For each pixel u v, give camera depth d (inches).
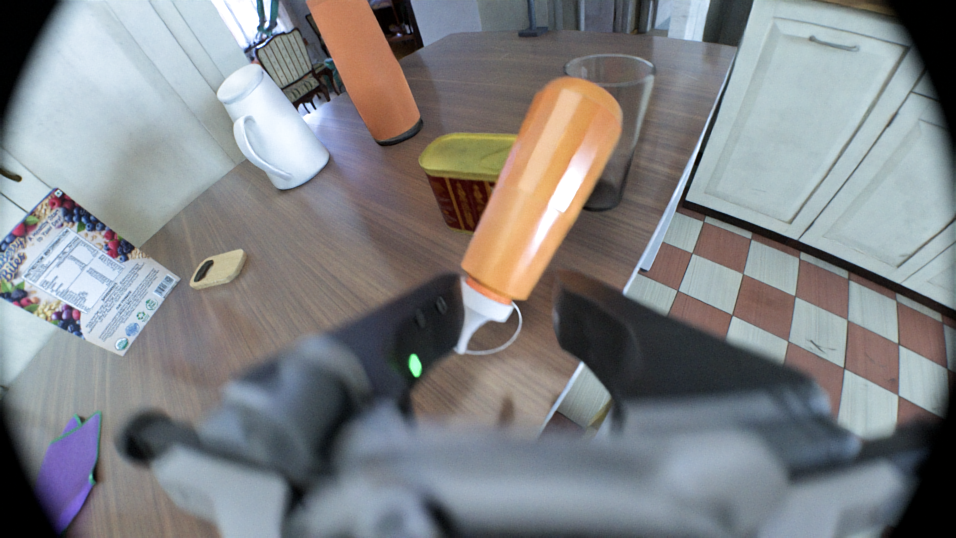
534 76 20.27
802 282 34.76
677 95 15.23
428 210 13.38
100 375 12.08
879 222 25.25
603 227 10.65
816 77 22.01
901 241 24.25
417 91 23.29
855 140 22.70
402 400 2.05
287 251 14.07
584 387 34.87
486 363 8.62
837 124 23.19
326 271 12.51
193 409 9.66
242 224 17.01
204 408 9.60
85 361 13.17
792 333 31.51
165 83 19.53
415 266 11.52
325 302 11.44
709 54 18.11
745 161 33.31
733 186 36.72
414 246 12.19
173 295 14.50
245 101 13.69
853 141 22.90
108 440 9.47
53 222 9.16
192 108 21.90
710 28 30.58
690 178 51.22
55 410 11.31
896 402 22.80
